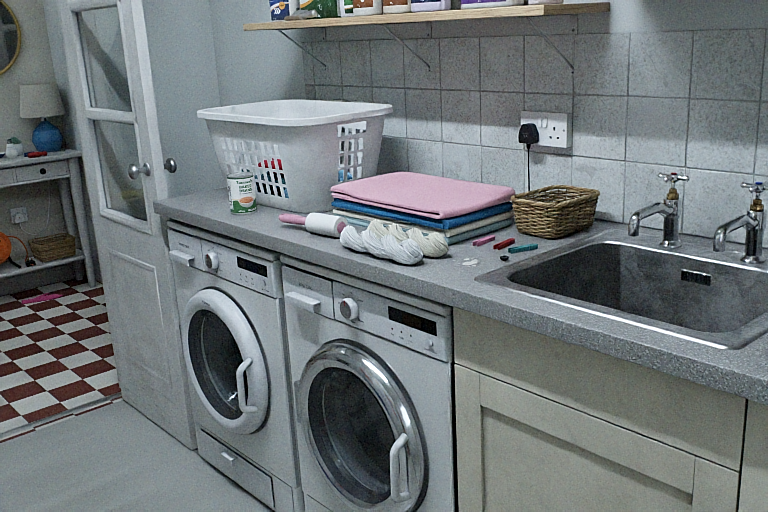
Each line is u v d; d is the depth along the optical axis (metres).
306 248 1.872
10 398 3.250
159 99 3.059
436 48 2.252
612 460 1.373
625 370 1.309
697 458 1.244
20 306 4.376
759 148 1.632
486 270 1.620
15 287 4.622
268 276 2.070
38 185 4.619
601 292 1.794
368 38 2.468
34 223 4.643
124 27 2.402
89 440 2.877
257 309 2.163
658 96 1.775
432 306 1.624
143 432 2.915
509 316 1.425
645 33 1.764
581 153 1.963
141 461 2.717
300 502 2.263
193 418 2.665
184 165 3.180
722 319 1.606
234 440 2.462
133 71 2.424
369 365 1.789
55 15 4.354
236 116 2.218
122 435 2.901
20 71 4.442
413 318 1.674
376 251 1.723
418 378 1.715
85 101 2.769
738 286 1.568
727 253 1.641
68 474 2.659
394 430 1.744
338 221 1.912
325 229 1.922
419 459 1.742
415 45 2.312
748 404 1.157
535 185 2.095
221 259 2.246
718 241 1.464
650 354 1.218
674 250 1.680
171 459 2.719
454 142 2.283
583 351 1.367
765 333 1.239
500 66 2.093
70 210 4.678
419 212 1.841
